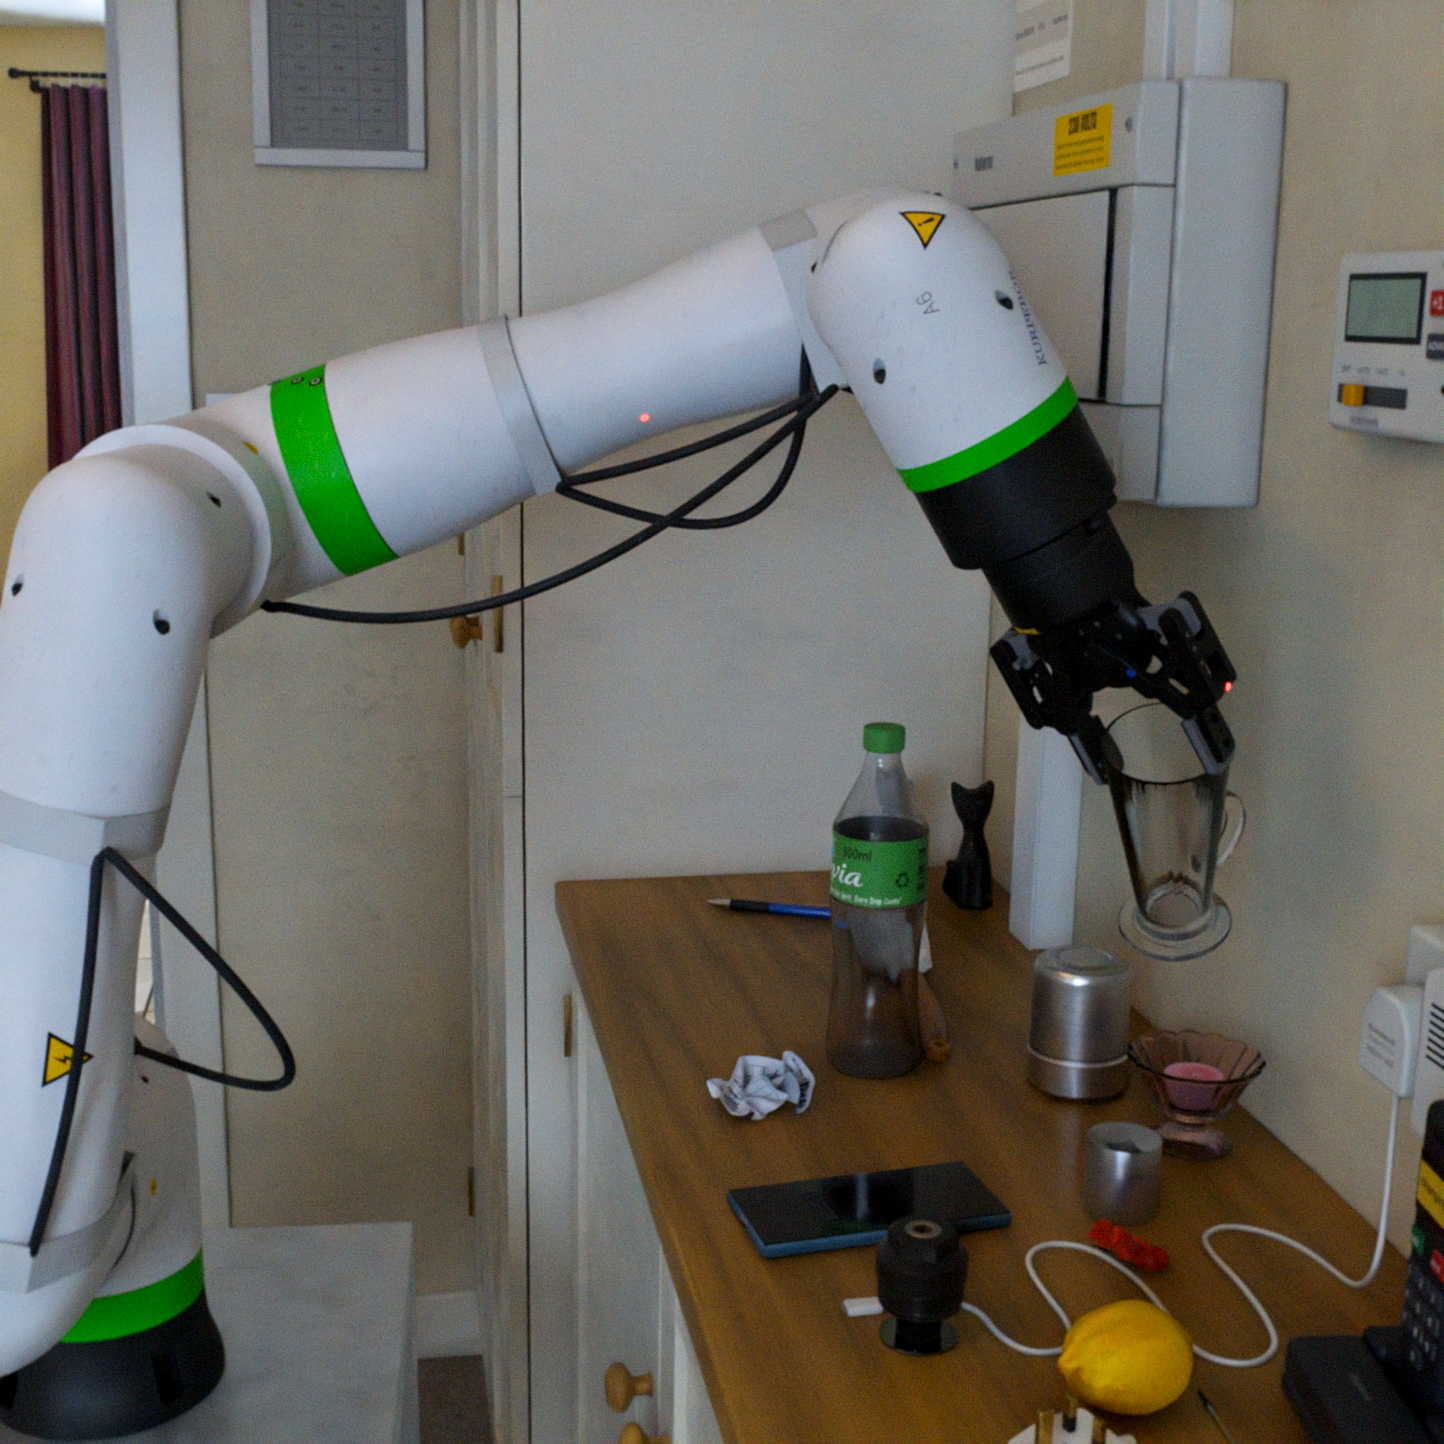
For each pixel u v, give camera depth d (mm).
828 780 1791
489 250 1870
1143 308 1198
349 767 2415
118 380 6637
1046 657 1075
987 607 1783
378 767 2422
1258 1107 1261
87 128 6451
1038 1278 1039
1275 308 1209
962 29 1660
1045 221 1319
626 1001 1455
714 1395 955
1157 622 1014
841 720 1781
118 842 961
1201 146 1177
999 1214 1098
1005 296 965
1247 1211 1127
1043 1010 1278
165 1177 1171
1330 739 1154
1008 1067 1340
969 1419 910
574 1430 1857
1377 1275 1052
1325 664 1158
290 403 1090
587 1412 1806
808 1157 1192
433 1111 2539
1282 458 1205
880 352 962
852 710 1780
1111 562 1015
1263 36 1212
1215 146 1179
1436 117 1018
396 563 2369
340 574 1131
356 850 2440
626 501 1697
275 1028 1023
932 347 953
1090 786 1548
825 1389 934
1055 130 1310
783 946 1587
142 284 2225
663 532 1710
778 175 1658
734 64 1630
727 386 1093
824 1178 1139
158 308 2235
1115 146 1207
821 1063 1342
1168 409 1212
